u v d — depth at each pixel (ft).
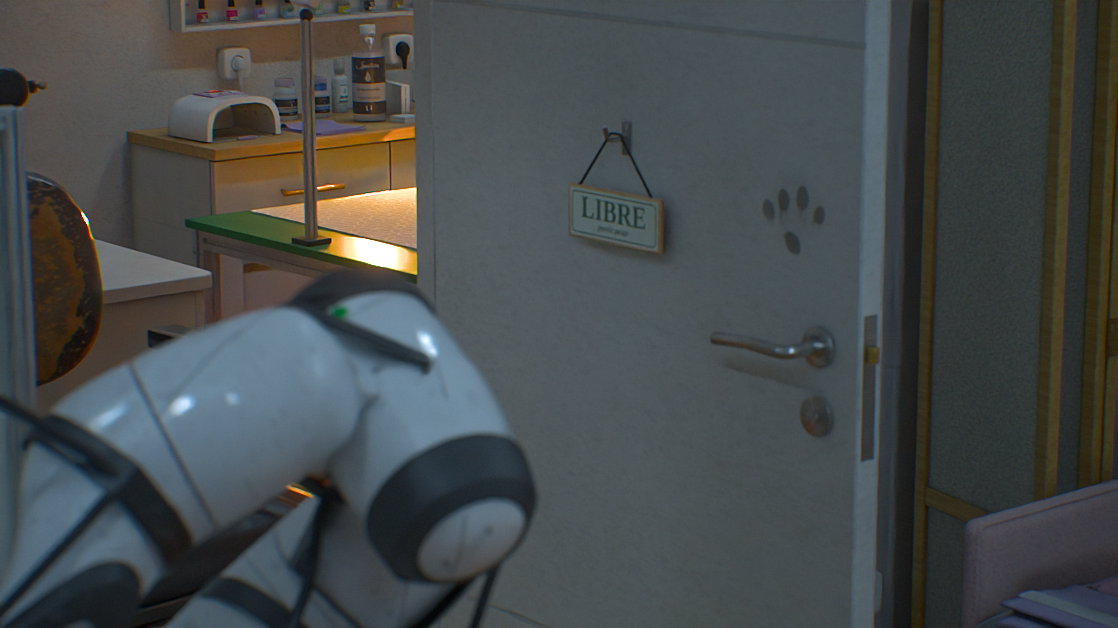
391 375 4.830
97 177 19.737
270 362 4.601
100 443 4.537
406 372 4.833
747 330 10.032
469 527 4.719
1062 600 11.753
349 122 20.222
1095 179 12.485
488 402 4.873
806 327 9.769
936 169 13.182
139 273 15.833
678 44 10.112
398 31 21.374
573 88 10.661
